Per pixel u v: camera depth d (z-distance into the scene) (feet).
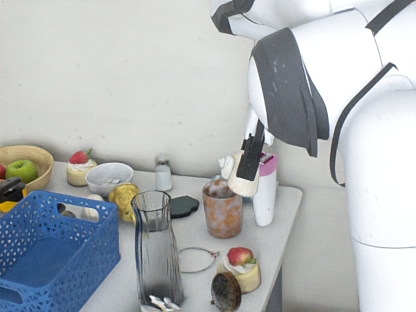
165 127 5.052
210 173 5.059
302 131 1.792
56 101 5.350
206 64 4.719
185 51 4.742
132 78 4.996
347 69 1.746
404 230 1.524
